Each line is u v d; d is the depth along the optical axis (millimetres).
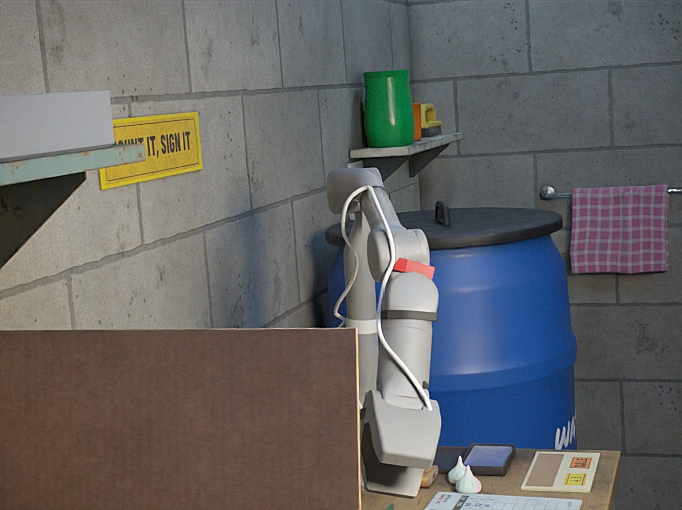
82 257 1467
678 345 3047
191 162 1774
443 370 2029
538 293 2075
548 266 2107
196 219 1795
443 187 3161
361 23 2681
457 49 3088
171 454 918
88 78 1492
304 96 2290
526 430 2079
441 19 3087
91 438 939
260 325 2038
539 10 3009
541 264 2094
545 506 1604
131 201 1595
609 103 2996
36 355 955
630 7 2942
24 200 1213
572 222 2986
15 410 961
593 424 3149
